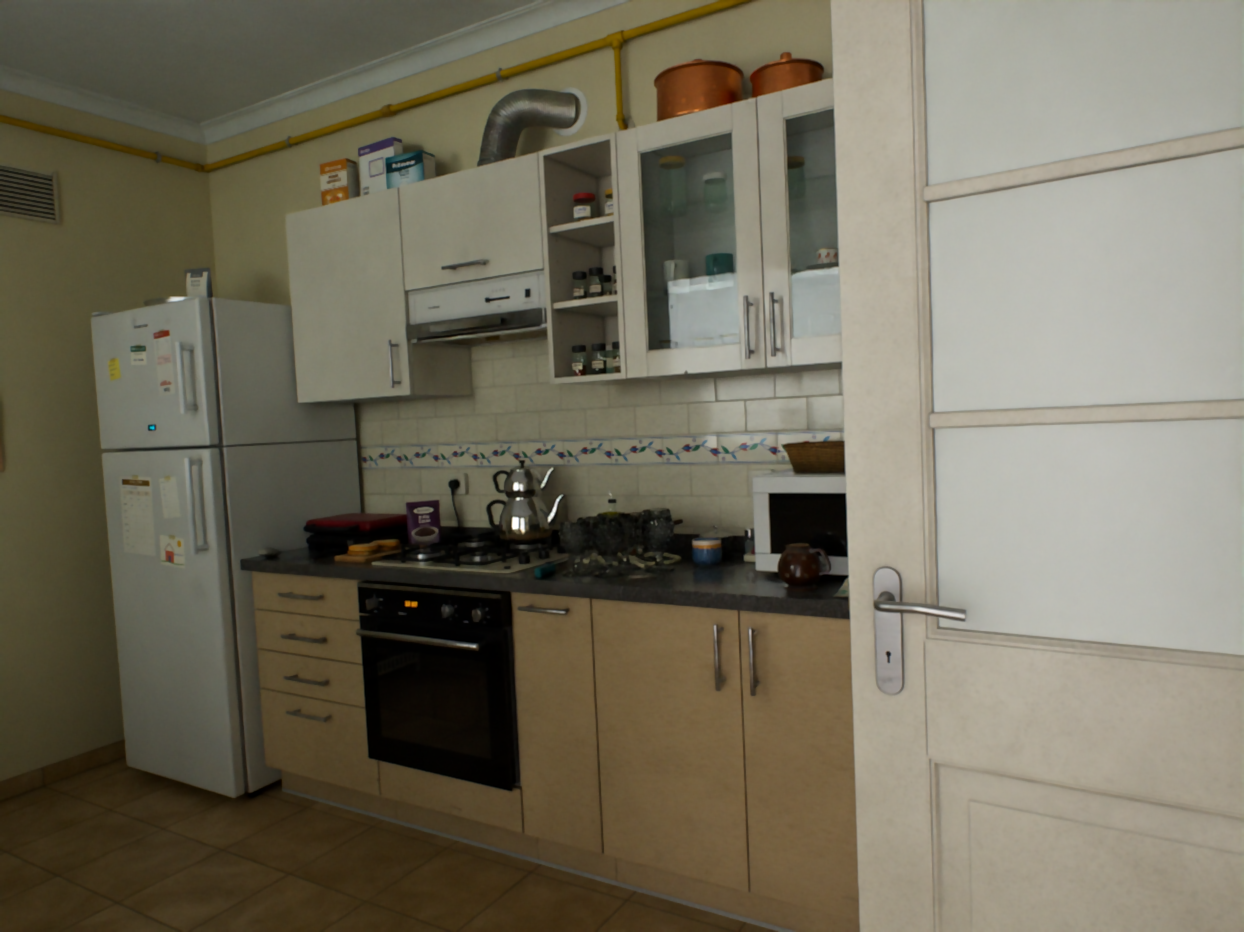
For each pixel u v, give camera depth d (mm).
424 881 2500
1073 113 1140
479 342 3088
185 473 2939
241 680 3069
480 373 3214
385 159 3104
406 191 2897
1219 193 1058
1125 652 1142
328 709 2919
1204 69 1057
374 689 2733
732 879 2166
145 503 3183
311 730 2973
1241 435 1064
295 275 3215
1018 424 1196
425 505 3147
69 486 3427
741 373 2528
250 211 3828
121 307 3612
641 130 2423
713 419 2735
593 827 2379
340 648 2865
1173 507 1109
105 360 3253
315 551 3157
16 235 3272
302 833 2837
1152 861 1140
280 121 3683
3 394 3229
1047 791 1213
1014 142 1182
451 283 2830
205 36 3026
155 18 2881
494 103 3090
